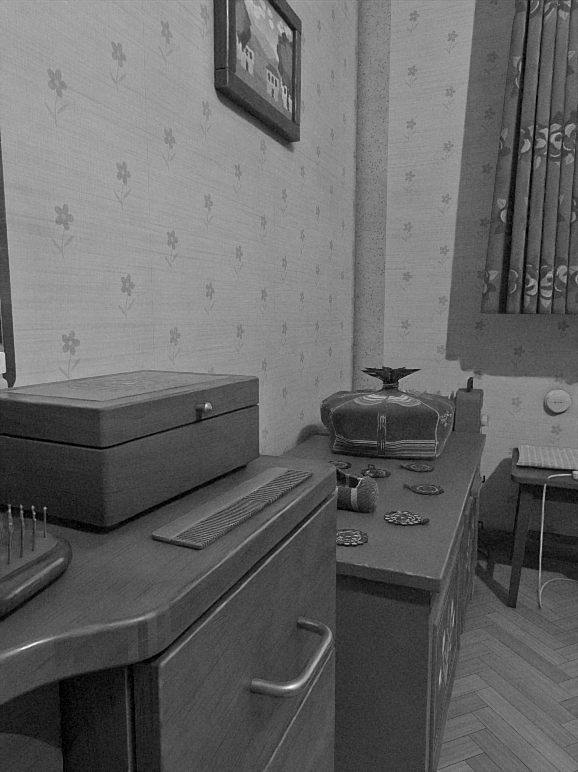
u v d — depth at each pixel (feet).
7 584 0.869
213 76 3.740
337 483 3.693
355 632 2.769
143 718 0.939
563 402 6.219
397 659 2.700
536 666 4.514
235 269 4.148
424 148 6.541
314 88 5.455
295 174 5.119
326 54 5.719
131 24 2.966
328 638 1.406
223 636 1.109
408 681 2.691
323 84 5.681
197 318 3.697
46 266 2.515
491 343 6.504
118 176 2.926
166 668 0.928
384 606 2.694
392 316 6.912
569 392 6.249
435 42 6.366
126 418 1.210
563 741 3.732
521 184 5.482
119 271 2.967
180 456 1.389
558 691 4.220
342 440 4.680
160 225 3.278
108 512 1.181
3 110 2.277
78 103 2.647
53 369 2.581
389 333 6.950
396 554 2.778
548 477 5.170
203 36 3.607
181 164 3.446
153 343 3.269
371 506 3.323
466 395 5.925
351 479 3.597
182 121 3.435
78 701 0.985
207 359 3.840
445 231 6.557
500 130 5.637
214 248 3.856
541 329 6.284
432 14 6.345
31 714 0.921
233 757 1.177
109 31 2.817
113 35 2.845
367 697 2.785
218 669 1.096
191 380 1.605
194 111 3.551
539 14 5.261
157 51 3.178
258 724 1.289
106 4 2.789
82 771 1.001
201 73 3.605
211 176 3.775
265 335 4.687
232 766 1.175
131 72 2.983
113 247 2.915
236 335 4.212
